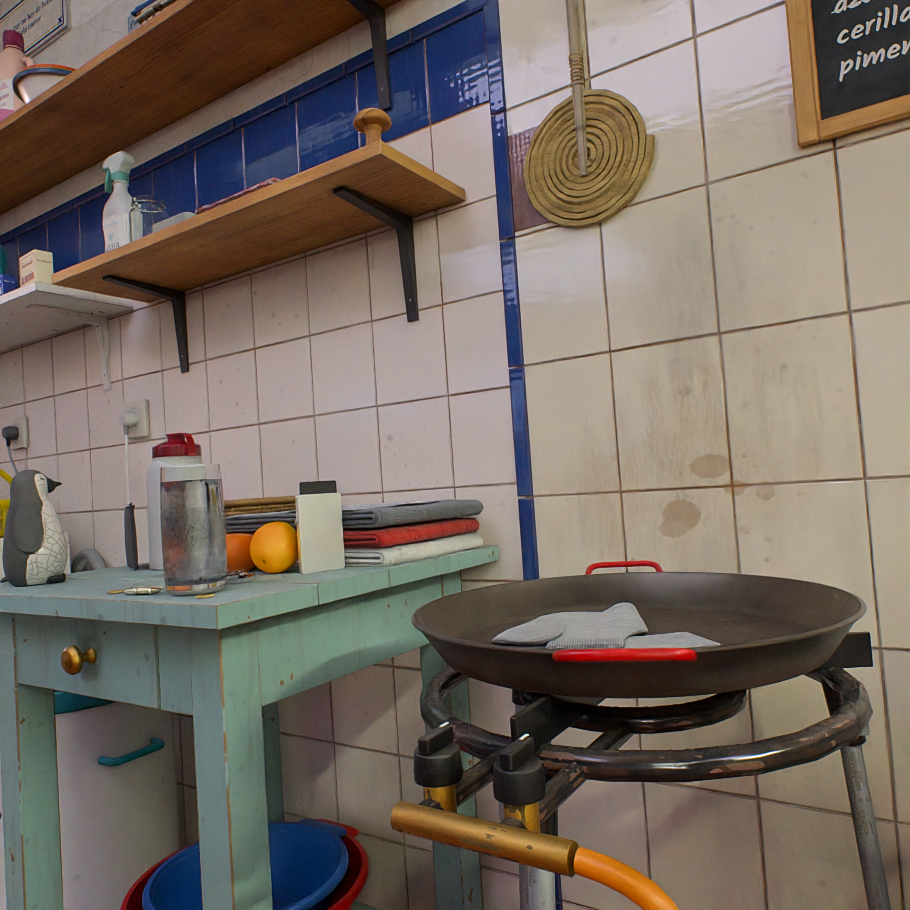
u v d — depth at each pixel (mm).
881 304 852
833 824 881
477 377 1159
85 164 1749
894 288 845
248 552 957
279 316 1407
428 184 1096
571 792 478
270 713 1328
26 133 1588
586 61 1056
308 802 1367
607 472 1039
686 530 978
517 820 423
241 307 1467
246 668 764
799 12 886
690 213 973
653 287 1001
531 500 1102
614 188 1018
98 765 1227
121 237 1461
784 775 911
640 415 1012
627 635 671
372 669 1281
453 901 1070
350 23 1290
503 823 418
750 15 933
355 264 1300
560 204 1065
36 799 978
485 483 1151
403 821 441
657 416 999
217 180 1508
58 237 1850
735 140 942
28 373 1934
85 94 1454
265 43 1330
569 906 1073
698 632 705
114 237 1468
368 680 1286
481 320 1155
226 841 733
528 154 1094
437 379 1202
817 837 891
